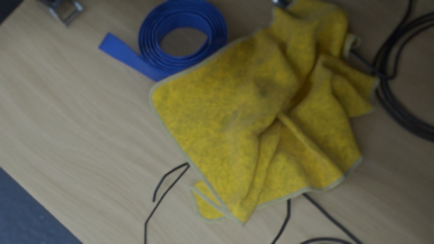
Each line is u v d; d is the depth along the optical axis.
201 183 0.515
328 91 0.500
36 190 0.538
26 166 0.549
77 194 0.532
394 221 0.492
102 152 0.547
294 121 0.524
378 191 0.504
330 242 0.491
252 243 0.497
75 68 0.587
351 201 0.503
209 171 0.517
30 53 0.600
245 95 0.539
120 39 0.596
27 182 0.542
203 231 0.506
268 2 0.595
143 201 0.523
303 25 0.532
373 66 0.548
